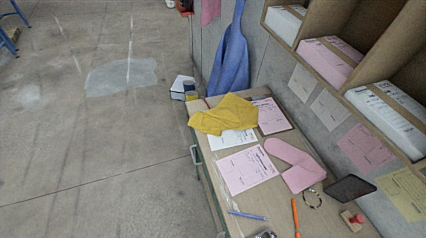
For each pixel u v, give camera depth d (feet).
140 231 4.541
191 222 4.739
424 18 1.039
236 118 2.732
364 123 1.301
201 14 4.639
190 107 2.918
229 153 2.444
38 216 4.595
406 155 1.124
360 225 1.980
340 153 2.203
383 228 1.905
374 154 1.815
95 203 4.874
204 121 2.724
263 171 2.307
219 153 2.435
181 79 7.659
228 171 2.280
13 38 9.227
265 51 3.197
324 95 2.225
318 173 2.271
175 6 12.986
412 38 1.159
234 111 2.902
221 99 3.073
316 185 2.236
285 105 3.015
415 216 1.587
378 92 1.385
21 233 4.331
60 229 4.457
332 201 2.125
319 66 1.591
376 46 1.124
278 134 2.690
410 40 1.169
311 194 2.163
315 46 1.662
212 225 4.726
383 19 1.494
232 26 3.418
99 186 5.157
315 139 2.545
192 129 3.009
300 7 2.099
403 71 1.448
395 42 1.126
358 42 1.715
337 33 1.833
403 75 1.453
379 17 1.516
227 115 2.753
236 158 2.400
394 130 1.162
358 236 1.912
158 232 4.552
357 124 1.911
